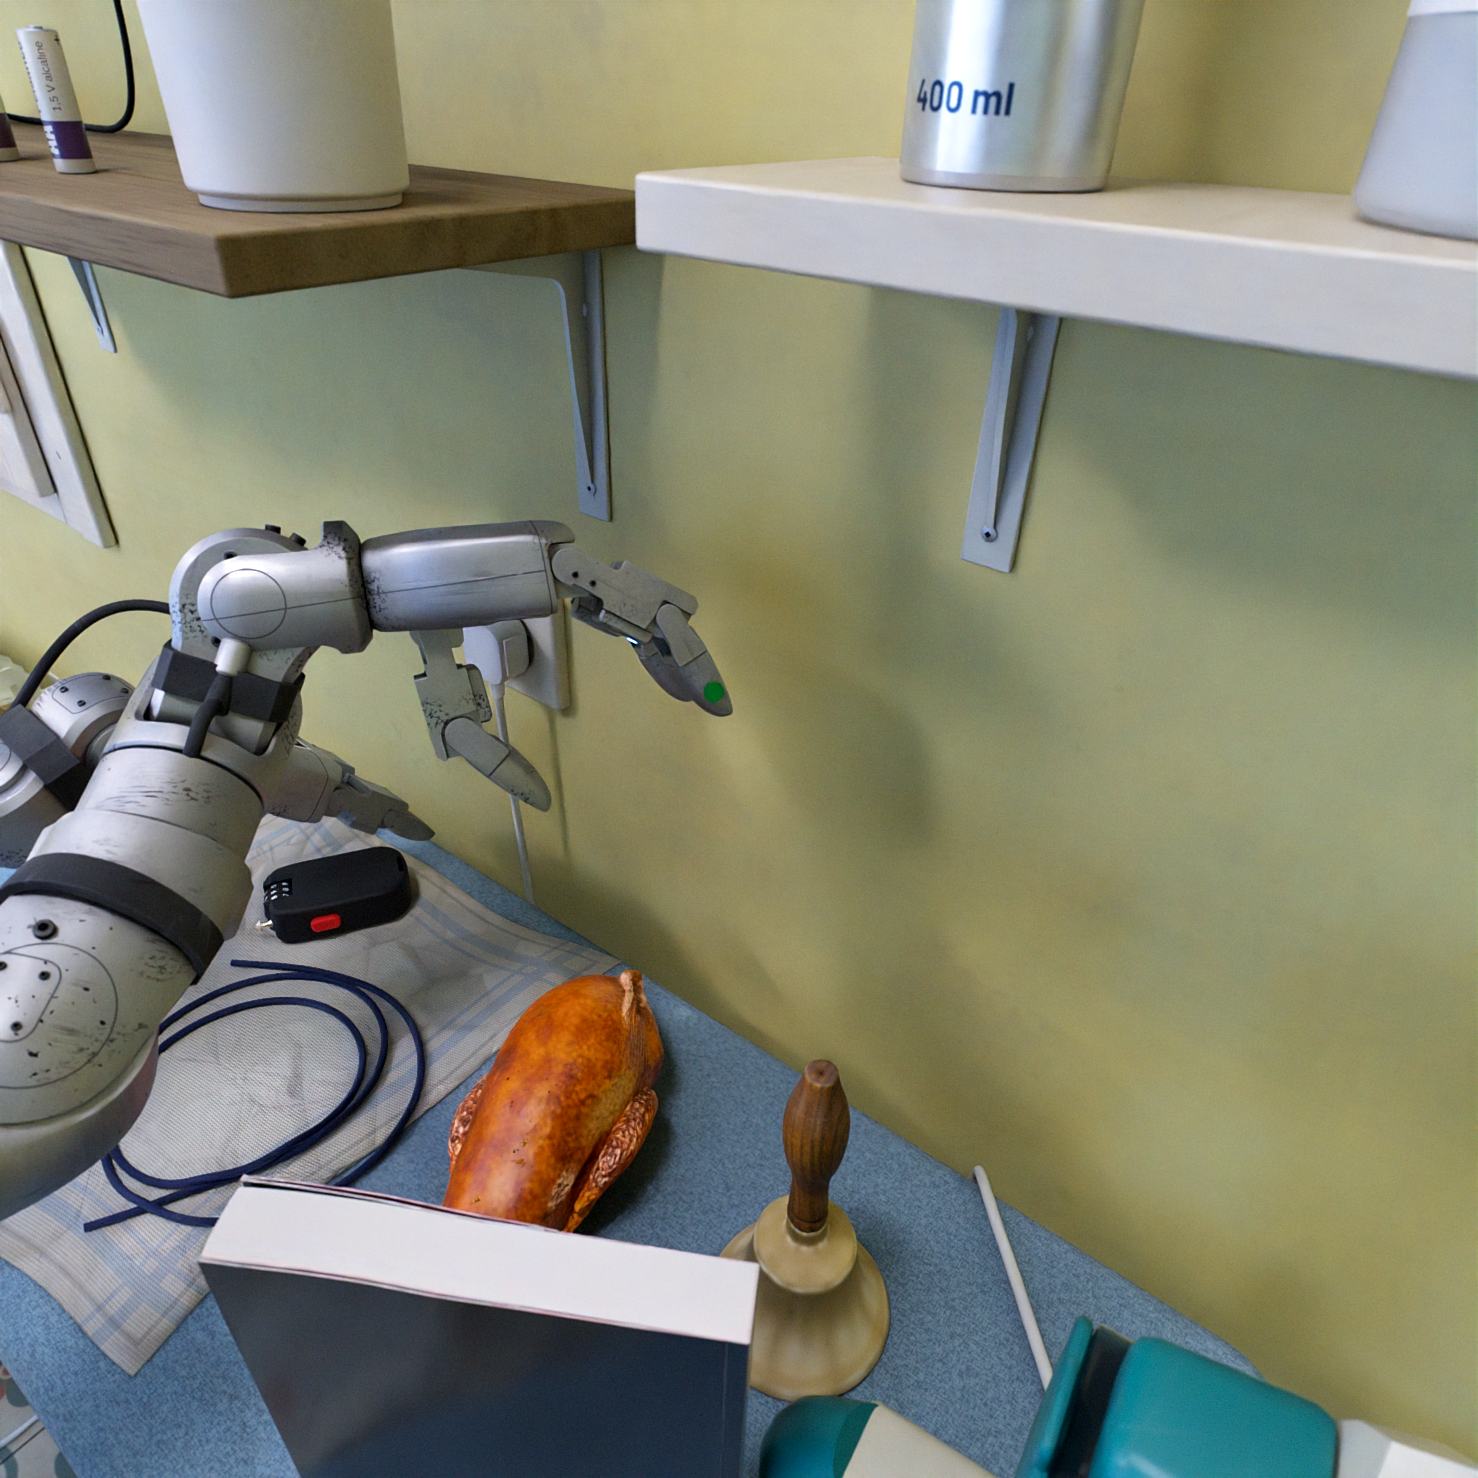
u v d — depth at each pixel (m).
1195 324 0.211
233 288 0.303
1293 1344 0.486
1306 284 0.196
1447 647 0.322
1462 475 0.301
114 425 0.855
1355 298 0.193
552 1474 0.299
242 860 0.362
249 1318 0.269
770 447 0.450
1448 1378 0.440
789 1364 0.424
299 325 0.630
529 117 0.454
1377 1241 0.433
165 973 0.326
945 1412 0.423
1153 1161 0.491
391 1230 0.264
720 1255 0.472
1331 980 0.395
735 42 0.381
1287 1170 0.446
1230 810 0.390
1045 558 0.393
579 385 0.493
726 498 0.478
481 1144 0.457
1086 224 0.216
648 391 0.480
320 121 0.324
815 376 0.421
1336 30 0.276
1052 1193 0.546
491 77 0.458
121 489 0.902
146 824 0.341
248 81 0.312
